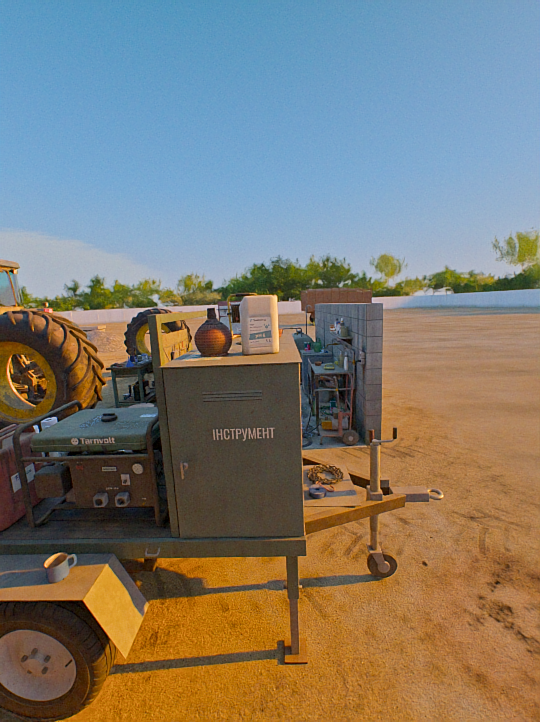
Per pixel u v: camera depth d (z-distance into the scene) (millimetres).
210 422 1391
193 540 1482
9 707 1403
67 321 4436
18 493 1689
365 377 3886
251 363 1330
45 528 1614
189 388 1368
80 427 1634
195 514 1470
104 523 1631
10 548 1515
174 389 1371
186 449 1416
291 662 1610
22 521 1678
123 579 1479
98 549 1500
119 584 1448
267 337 1535
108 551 1500
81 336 4387
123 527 1594
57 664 1402
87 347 4356
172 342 5963
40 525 1639
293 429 1383
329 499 1932
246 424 1387
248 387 1358
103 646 1382
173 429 1402
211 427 1395
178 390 1371
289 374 1342
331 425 4116
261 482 1432
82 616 1366
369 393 3890
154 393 6239
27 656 1396
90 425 1656
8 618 1324
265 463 1415
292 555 1471
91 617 1389
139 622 1447
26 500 1539
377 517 1997
